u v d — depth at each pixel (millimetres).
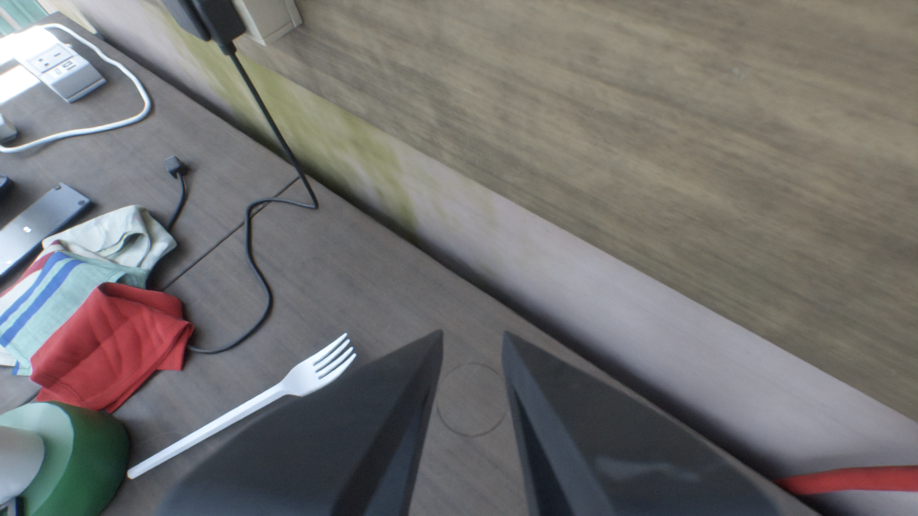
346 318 442
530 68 210
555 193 270
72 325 411
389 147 406
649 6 155
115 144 612
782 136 158
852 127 142
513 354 105
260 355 429
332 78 348
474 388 395
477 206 379
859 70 130
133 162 590
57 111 664
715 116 169
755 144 167
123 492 373
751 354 285
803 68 139
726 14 142
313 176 638
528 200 295
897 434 252
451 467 362
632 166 214
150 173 576
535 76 212
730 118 166
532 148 253
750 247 204
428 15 228
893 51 122
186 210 536
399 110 318
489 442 370
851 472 283
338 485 51
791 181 168
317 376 407
